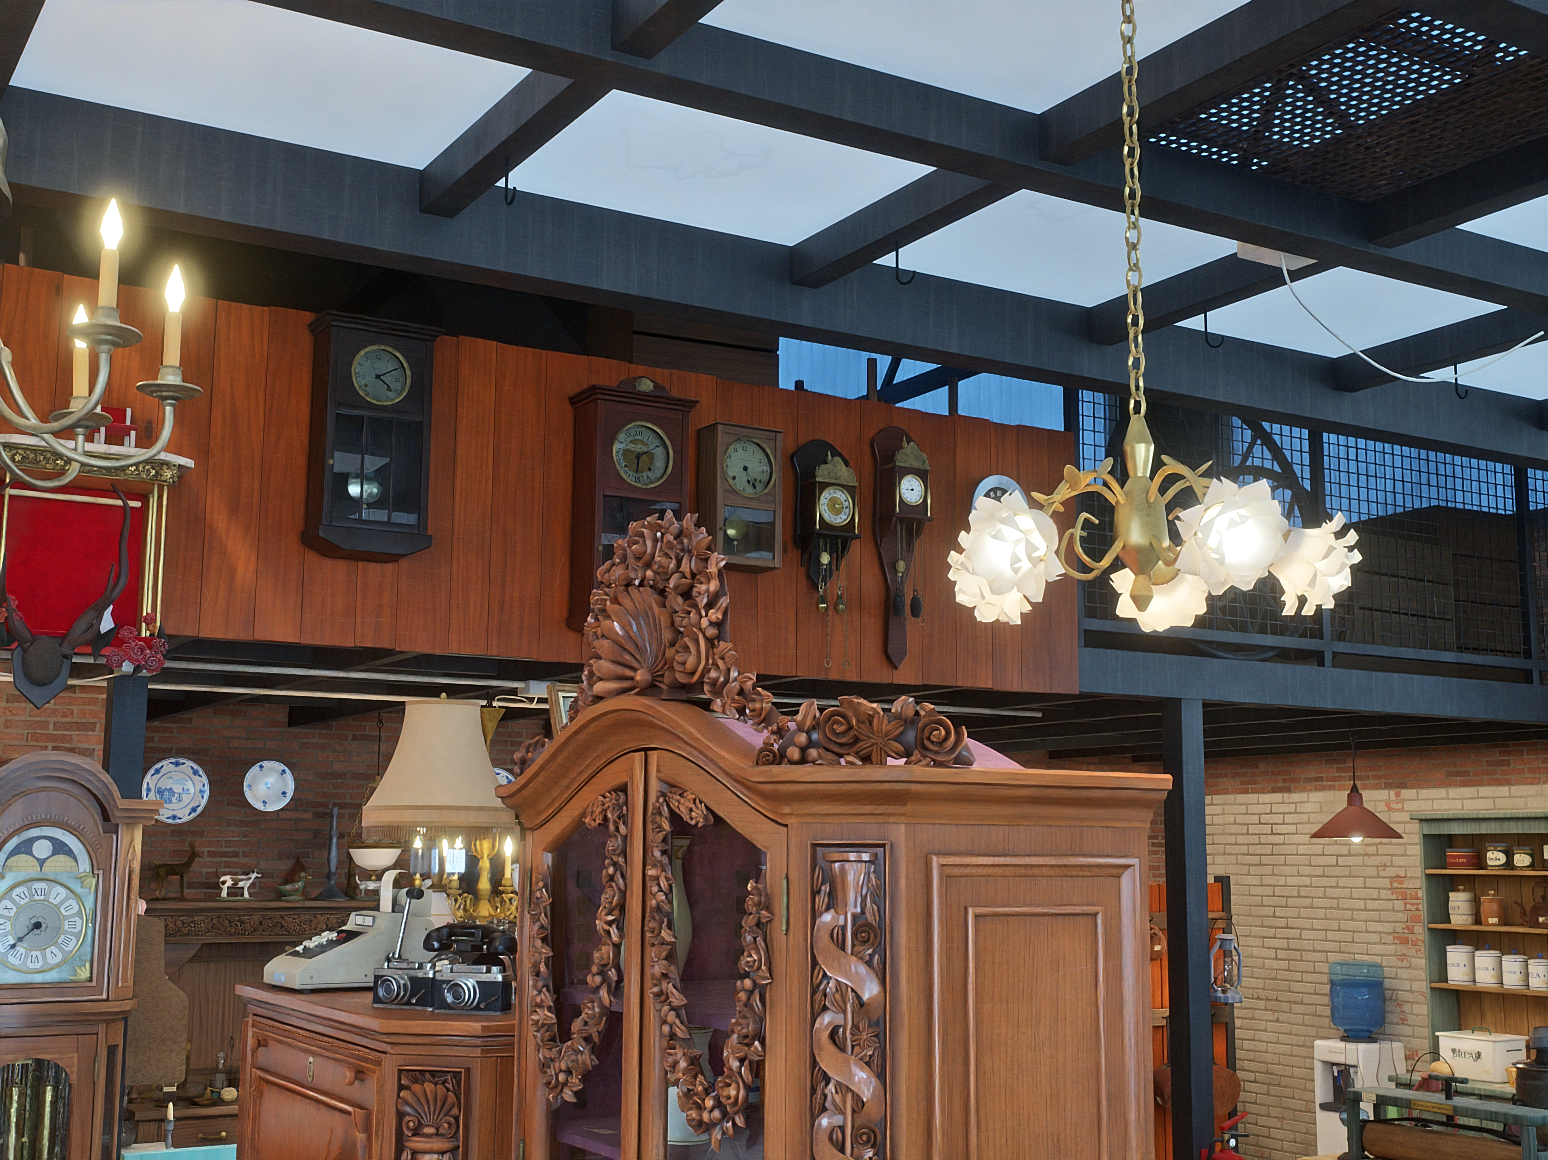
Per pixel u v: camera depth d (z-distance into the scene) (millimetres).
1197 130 3815
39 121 3647
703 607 2376
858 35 3380
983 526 2143
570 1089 2561
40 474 4259
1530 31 3074
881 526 5604
